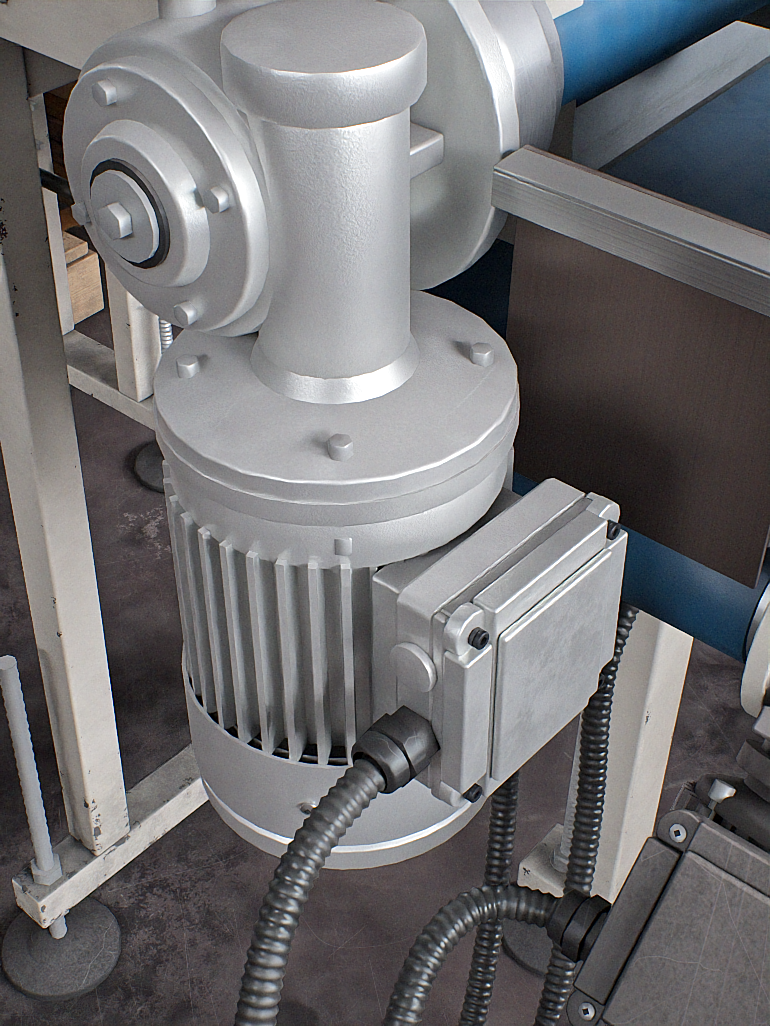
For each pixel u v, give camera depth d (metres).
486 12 0.557
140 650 1.735
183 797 1.442
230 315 0.535
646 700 1.169
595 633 0.582
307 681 0.595
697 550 0.593
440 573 0.540
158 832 1.436
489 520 0.578
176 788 1.439
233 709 0.620
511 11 0.565
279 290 0.525
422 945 0.610
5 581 1.817
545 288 0.575
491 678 0.541
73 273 2.183
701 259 0.502
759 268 0.489
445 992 1.412
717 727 1.667
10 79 0.923
